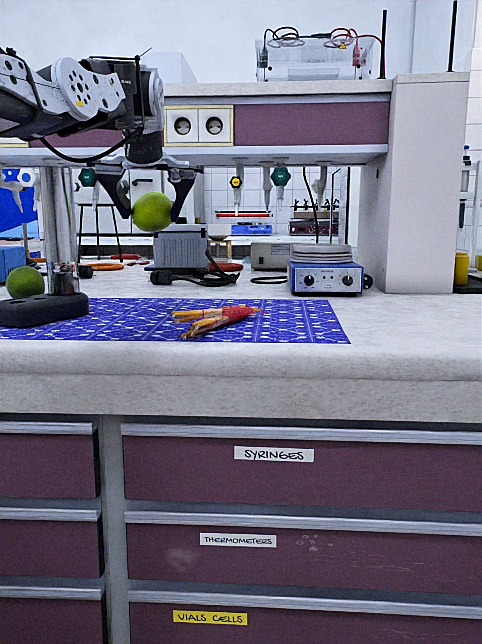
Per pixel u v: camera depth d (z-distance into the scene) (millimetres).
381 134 1203
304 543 782
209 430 754
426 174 1159
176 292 1242
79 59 4916
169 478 776
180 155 1251
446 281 1198
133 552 803
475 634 790
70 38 4888
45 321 861
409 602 804
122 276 1582
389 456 748
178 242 1514
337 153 1221
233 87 1190
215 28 4791
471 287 1284
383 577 783
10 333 800
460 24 3502
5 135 524
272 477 766
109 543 828
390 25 4695
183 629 821
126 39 4857
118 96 627
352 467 755
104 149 1244
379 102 1191
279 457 759
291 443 754
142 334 791
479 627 788
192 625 819
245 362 711
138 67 681
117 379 730
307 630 808
